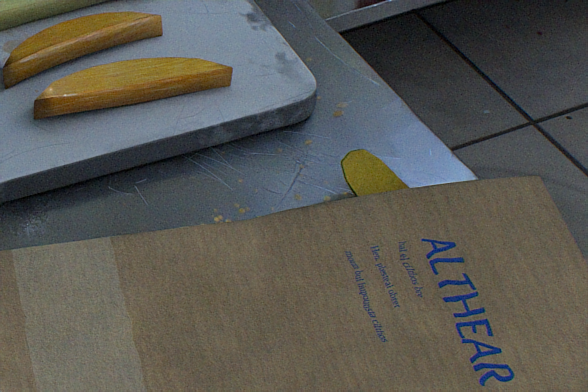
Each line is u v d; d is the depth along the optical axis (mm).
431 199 658
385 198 661
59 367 606
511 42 2115
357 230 649
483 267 627
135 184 697
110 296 636
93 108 711
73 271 649
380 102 732
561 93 2021
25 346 616
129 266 649
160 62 724
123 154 696
